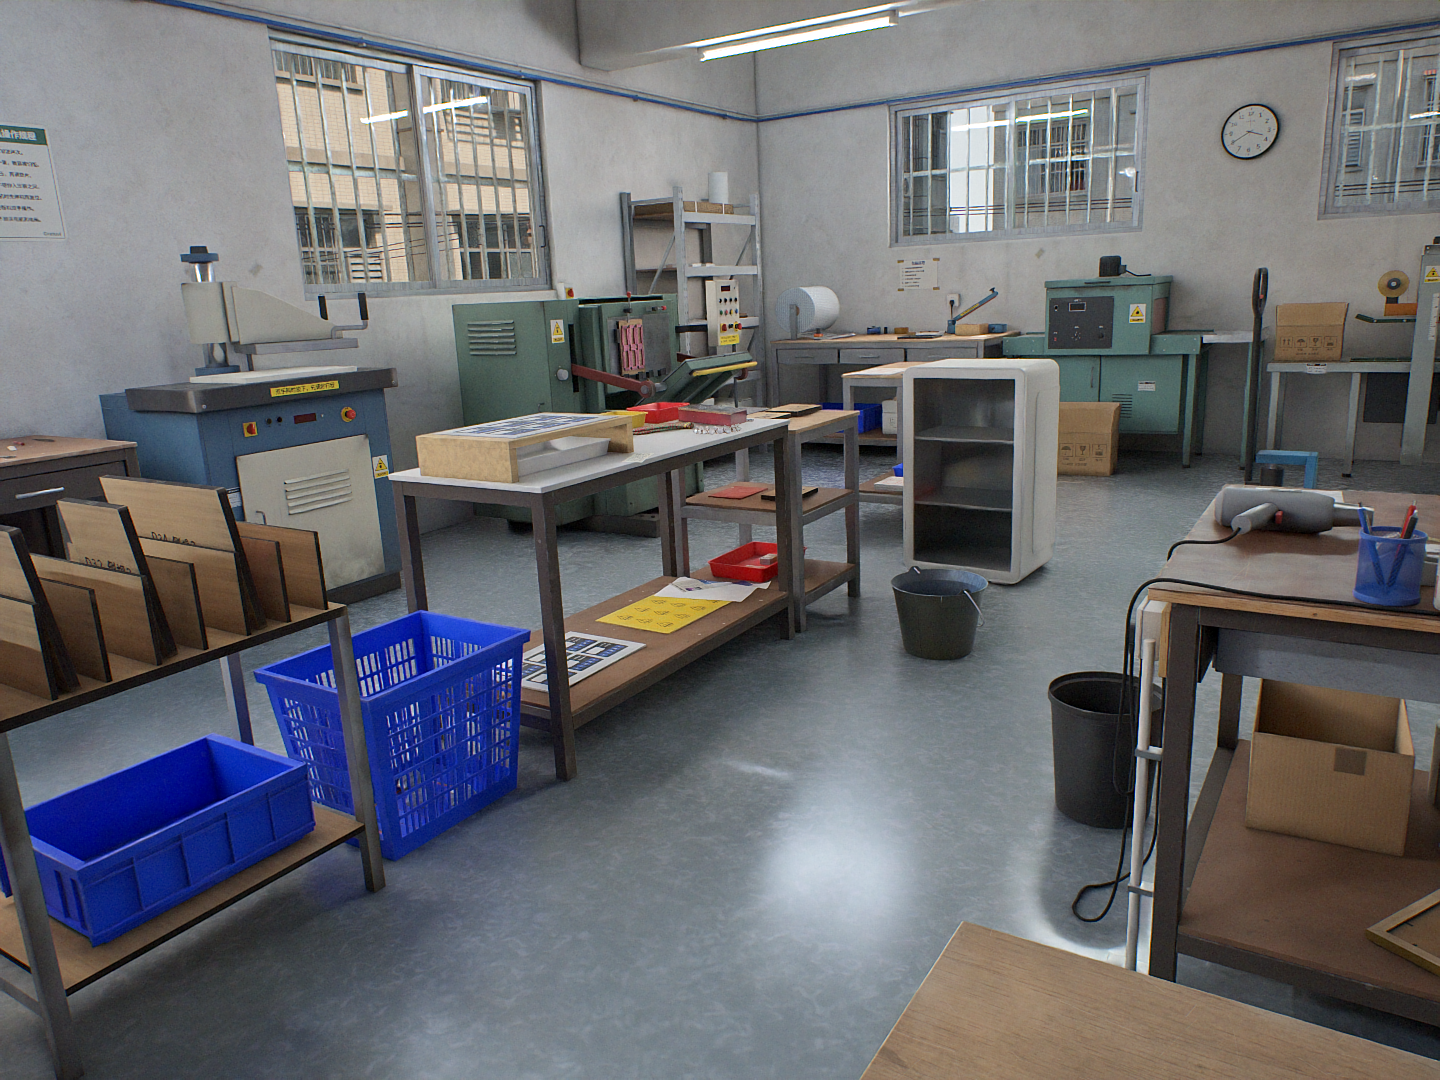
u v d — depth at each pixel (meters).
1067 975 0.544
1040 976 0.544
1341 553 1.723
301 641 3.887
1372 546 1.478
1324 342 5.937
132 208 4.156
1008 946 0.570
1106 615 3.757
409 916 2.121
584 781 2.670
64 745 3.046
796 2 5.486
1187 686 1.621
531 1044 1.743
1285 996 1.773
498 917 2.103
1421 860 1.872
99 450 3.446
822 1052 1.694
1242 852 1.923
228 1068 1.720
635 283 6.872
